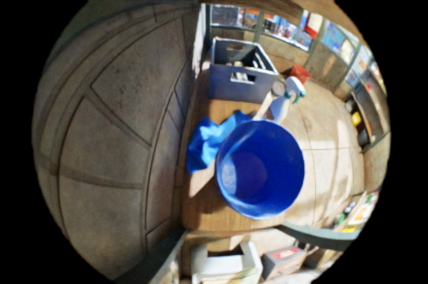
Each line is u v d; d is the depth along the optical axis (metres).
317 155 0.613
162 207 0.257
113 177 0.105
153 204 0.210
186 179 0.384
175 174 0.403
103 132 0.092
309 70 0.913
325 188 0.483
